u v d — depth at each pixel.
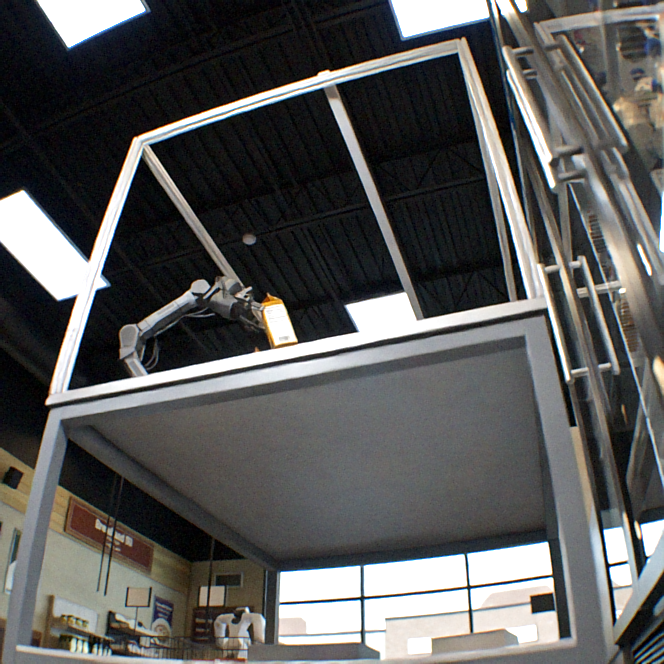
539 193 1.730
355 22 3.931
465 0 3.116
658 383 0.728
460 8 3.160
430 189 4.477
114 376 7.577
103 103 3.835
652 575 0.905
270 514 1.927
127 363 1.832
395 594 8.418
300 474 1.668
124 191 1.843
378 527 2.024
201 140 4.774
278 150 4.747
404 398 1.339
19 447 6.734
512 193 1.270
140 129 4.683
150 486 1.656
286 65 4.214
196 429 1.463
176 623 8.940
